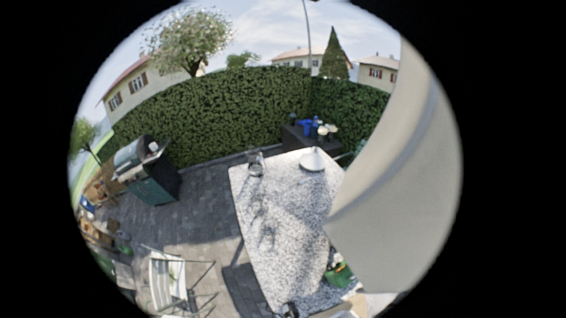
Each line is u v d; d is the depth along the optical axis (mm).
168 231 1085
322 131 1172
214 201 1468
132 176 812
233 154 2115
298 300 230
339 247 140
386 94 554
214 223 1232
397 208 59
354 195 126
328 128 1324
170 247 918
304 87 1576
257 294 607
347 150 1430
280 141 2292
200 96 1241
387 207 71
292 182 731
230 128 1776
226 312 379
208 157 2027
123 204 1286
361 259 90
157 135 1339
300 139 1441
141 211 1252
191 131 1565
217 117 1571
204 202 1457
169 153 1650
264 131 2024
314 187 687
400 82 50
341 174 741
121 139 966
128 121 881
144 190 990
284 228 521
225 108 1503
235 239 1089
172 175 1465
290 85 1494
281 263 390
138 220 1107
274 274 351
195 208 1384
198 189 1630
